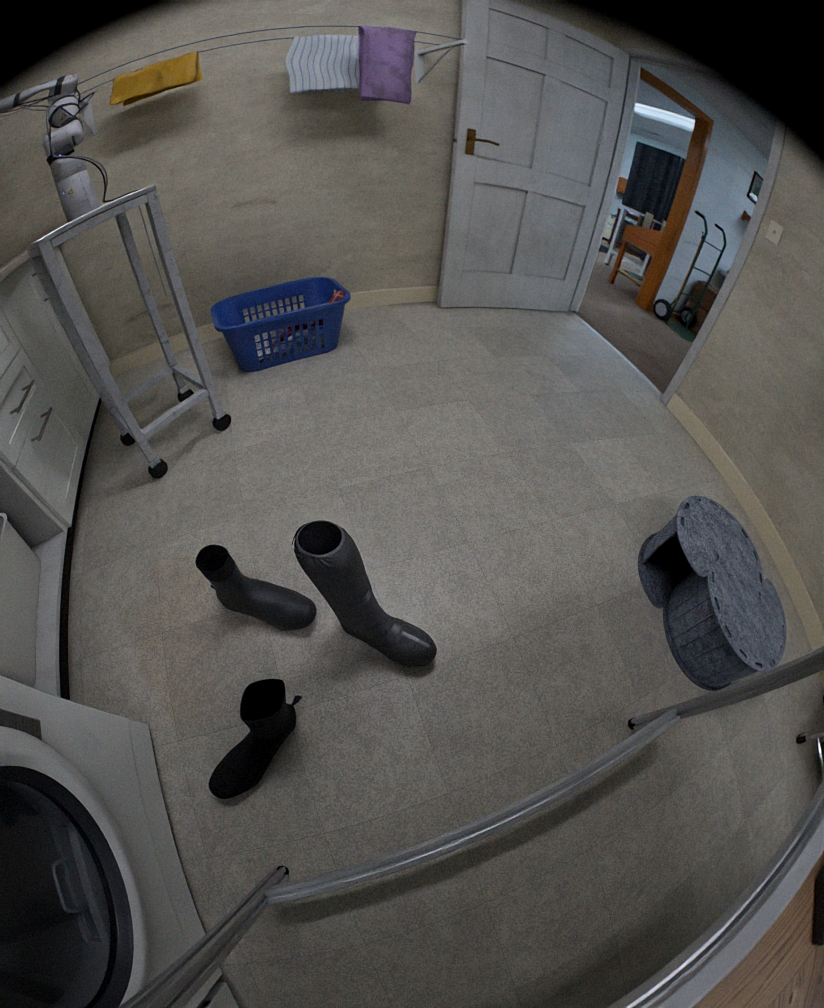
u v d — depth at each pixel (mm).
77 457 1107
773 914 66
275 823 801
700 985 62
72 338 808
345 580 695
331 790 836
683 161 888
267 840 784
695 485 1245
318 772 853
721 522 884
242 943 666
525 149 830
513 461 1237
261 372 1459
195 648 973
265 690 746
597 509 1163
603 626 995
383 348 1525
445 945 672
